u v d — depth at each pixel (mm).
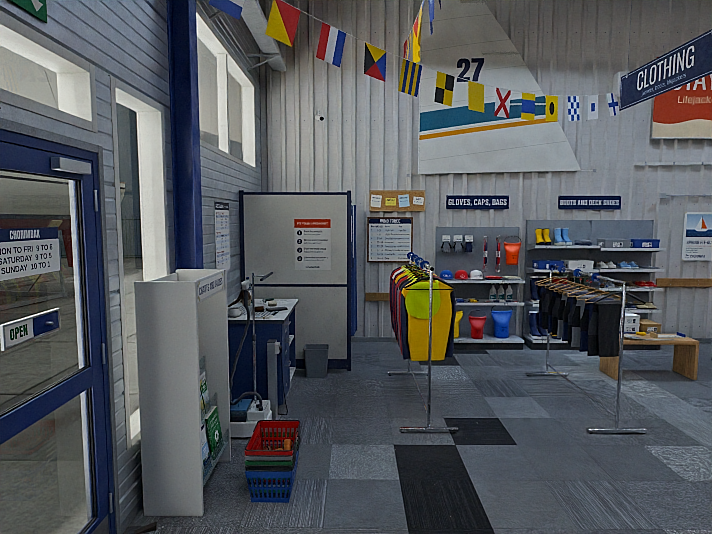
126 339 2683
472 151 6442
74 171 2128
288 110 6495
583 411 4339
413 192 6548
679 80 4094
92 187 2349
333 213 5298
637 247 6276
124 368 2660
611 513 2839
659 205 6551
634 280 6597
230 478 3215
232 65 5205
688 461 3448
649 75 4511
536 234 6440
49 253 2050
